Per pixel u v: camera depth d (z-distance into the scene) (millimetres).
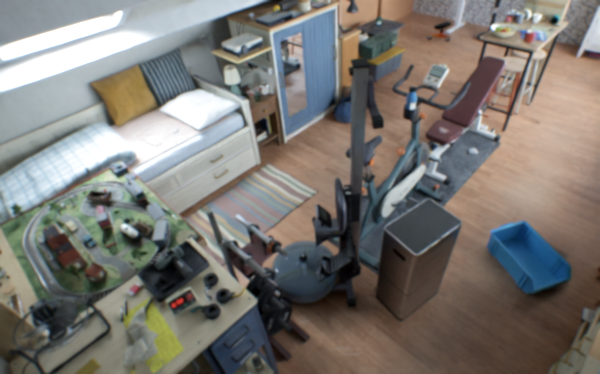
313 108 4024
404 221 2013
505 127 3756
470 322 2314
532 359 2123
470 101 3154
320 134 3965
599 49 4752
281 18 3096
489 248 2703
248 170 3585
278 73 3362
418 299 2286
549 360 2113
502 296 2432
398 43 5682
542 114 3998
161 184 2894
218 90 3352
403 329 2310
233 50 2993
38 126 2892
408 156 2693
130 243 1967
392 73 4933
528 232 2650
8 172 2593
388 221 2974
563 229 2812
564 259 2406
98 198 2165
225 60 3895
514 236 2770
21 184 2487
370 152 2139
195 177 3120
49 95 2851
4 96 2644
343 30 3771
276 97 3529
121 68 3156
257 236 1866
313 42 3554
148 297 1576
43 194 2373
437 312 2379
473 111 3107
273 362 2015
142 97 3224
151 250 1923
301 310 2452
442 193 3172
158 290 1592
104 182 2360
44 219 2033
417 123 2512
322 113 4150
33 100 2788
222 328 1451
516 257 2647
